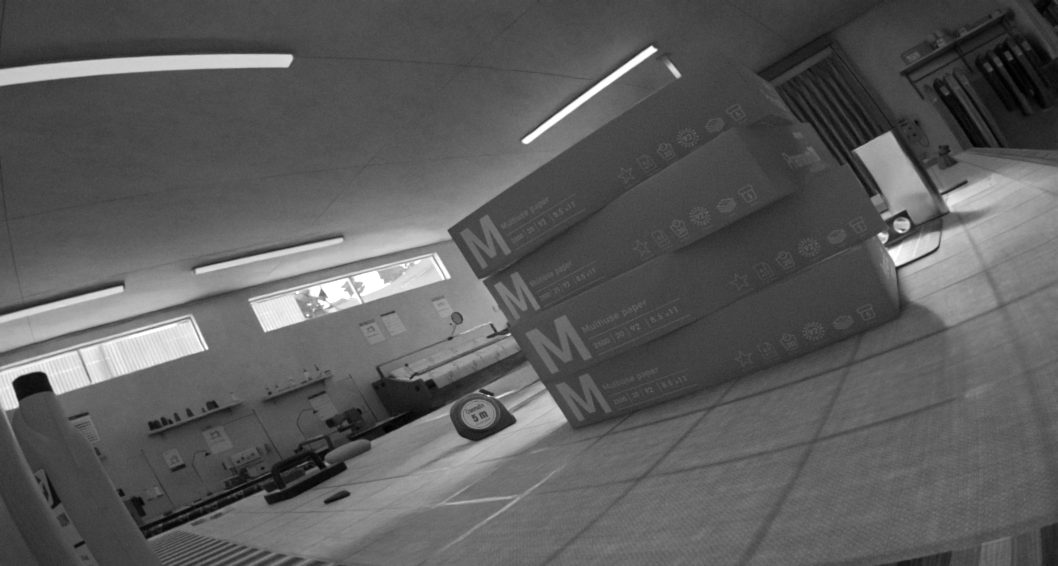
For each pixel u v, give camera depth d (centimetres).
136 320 438.4
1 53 121.9
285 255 492.7
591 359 44.7
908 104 486.2
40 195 208.8
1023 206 39.9
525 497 34.4
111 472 360.6
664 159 40.3
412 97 319.1
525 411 76.9
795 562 13.7
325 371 531.4
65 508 34.0
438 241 722.0
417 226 607.1
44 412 37.1
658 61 424.3
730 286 40.1
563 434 49.9
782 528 16.2
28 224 222.3
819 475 18.6
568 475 35.5
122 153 222.1
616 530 22.8
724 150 36.0
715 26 392.1
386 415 563.5
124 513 38.4
